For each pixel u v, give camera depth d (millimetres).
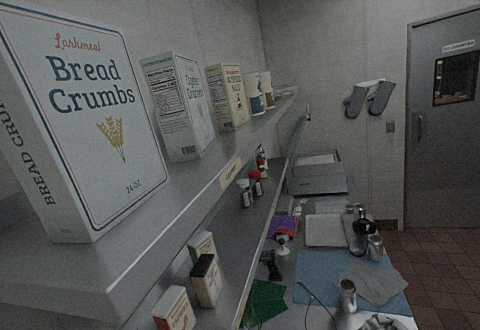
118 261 202
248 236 802
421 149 2267
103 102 272
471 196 2283
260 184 1039
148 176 333
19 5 202
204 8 1095
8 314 348
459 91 4105
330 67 2216
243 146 505
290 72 2341
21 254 254
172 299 477
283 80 2388
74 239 248
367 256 1191
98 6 542
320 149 2526
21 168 230
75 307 193
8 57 191
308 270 1189
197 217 298
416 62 2040
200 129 511
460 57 4253
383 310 922
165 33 782
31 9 210
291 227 1502
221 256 733
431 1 1846
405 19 1929
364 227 1273
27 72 202
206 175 372
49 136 213
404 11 1913
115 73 294
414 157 2310
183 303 495
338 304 983
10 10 195
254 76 957
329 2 2040
